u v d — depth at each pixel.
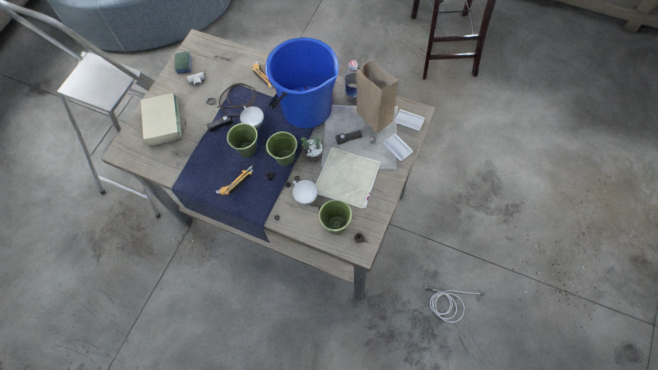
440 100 2.979
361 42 3.203
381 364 2.341
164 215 2.731
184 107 2.003
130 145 1.935
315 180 1.831
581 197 2.664
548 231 2.589
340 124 1.932
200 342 2.424
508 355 2.332
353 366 2.343
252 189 1.821
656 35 3.123
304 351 2.383
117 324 2.480
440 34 3.203
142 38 3.141
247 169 1.843
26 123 3.048
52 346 2.446
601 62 3.049
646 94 2.932
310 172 1.847
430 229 2.625
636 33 3.136
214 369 2.365
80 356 2.419
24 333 2.480
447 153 2.819
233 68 2.079
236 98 2.004
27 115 3.074
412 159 1.851
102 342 2.444
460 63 3.093
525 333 2.372
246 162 1.872
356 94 1.912
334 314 2.454
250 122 1.941
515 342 2.356
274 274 2.557
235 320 2.463
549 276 2.486
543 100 2.946
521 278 2.488
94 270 2.610
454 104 2.962
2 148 2.975
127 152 1.922
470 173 2.757
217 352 2.399
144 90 2.389
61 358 2.419
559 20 3.211
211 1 3.195
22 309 2.535
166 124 1.898
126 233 2.695
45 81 3.186
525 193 2.689
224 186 1.814
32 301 2.551
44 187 2.844
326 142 1.898
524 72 3.041
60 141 2.977
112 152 1.925
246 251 2.618
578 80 2.998
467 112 2.933
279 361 2.368
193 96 2.025
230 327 2.449
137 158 1.908
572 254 2.530
